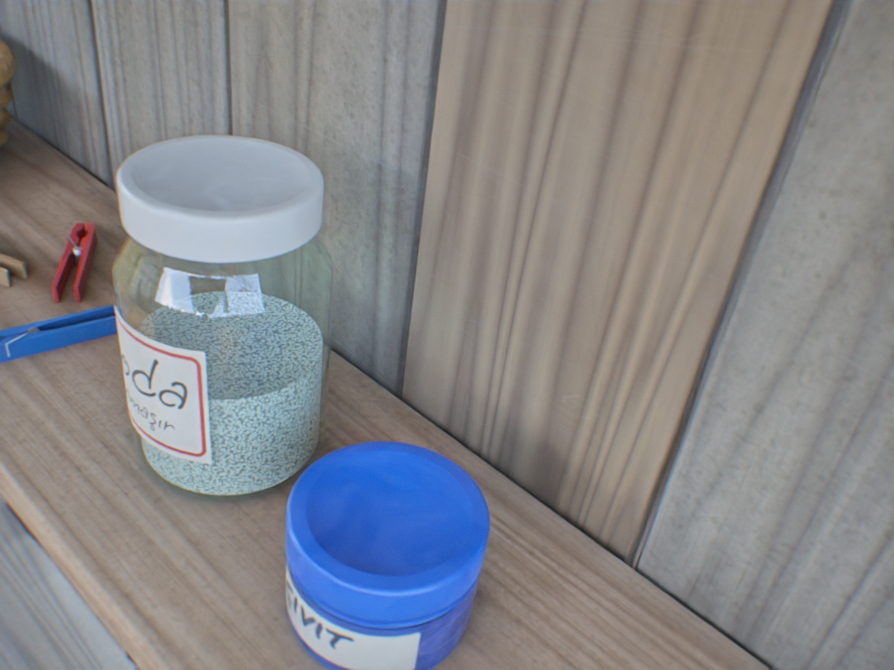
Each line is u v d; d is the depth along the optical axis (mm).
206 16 424
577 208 304
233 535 332
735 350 279
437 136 341
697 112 259
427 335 391
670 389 304
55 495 338
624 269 300
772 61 238
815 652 300
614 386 322
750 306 269
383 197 378
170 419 318
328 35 365
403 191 367
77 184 562
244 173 305
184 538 328
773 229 255
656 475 325
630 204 288
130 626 295
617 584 336
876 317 242
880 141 225
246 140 328
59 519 328
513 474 383
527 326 343
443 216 355
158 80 480
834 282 247
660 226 283
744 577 310
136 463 358
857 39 220
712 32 247
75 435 367
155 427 324
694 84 257
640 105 272
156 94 487
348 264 415
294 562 273
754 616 313
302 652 293
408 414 407
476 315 362
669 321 294
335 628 272
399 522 281
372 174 378
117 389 396
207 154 315
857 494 266
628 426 325
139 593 305
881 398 250
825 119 233
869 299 242
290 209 286
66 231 510
